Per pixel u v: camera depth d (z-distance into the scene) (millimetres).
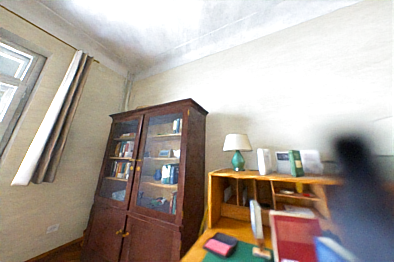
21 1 1217
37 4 1253
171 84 1852
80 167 1536
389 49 925
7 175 1097
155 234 921
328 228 61
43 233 1238
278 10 1271
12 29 1196
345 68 1007
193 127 1133
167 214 915
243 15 1330
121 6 1267
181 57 1851
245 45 1477
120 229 1061
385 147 53
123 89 2134
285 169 818
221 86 1467
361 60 978
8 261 1061
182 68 1843
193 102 1128
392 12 975
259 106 1218
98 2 1236
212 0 1207
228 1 1213
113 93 1979
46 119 1227
